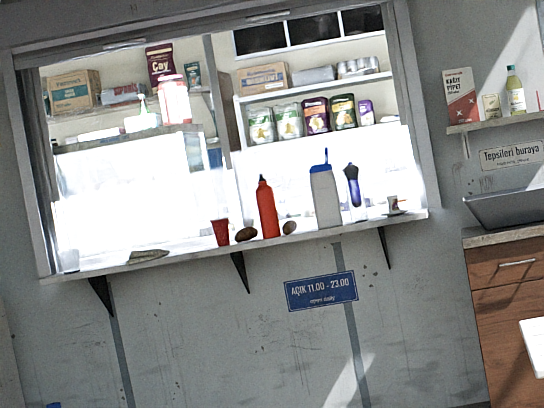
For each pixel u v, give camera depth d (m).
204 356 4.866
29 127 4.737
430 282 4.903
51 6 4.546
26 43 4.591
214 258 4.837
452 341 4.928
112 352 4.839
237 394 4.887
